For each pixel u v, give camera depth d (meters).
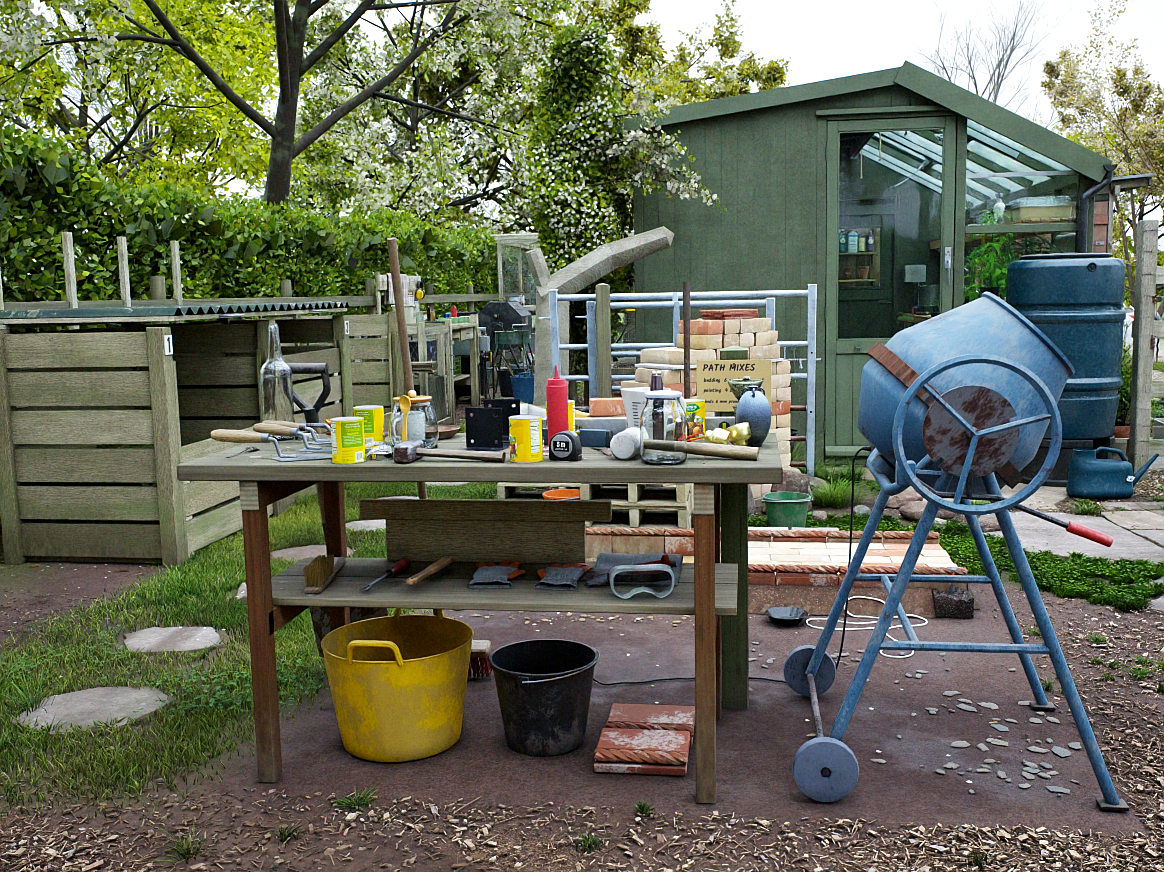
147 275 7.076
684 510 4.805
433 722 2.760
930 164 9.130
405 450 2.512
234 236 7.851
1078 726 2.426
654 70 19.148
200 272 7.661
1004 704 3.061
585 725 2.842
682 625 3.846
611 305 6.294
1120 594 4.053
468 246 14.729
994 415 2.341
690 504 5.178
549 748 2.772
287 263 9.018
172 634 3.825
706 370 2.957
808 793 2.493
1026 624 3.777
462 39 18.532
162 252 7.093
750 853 2.283
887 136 8.880
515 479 2.461
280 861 2.282
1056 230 6.763
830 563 4.247
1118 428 6.849
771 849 2.301
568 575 2.750
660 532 4.697
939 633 3.697
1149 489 6.154
